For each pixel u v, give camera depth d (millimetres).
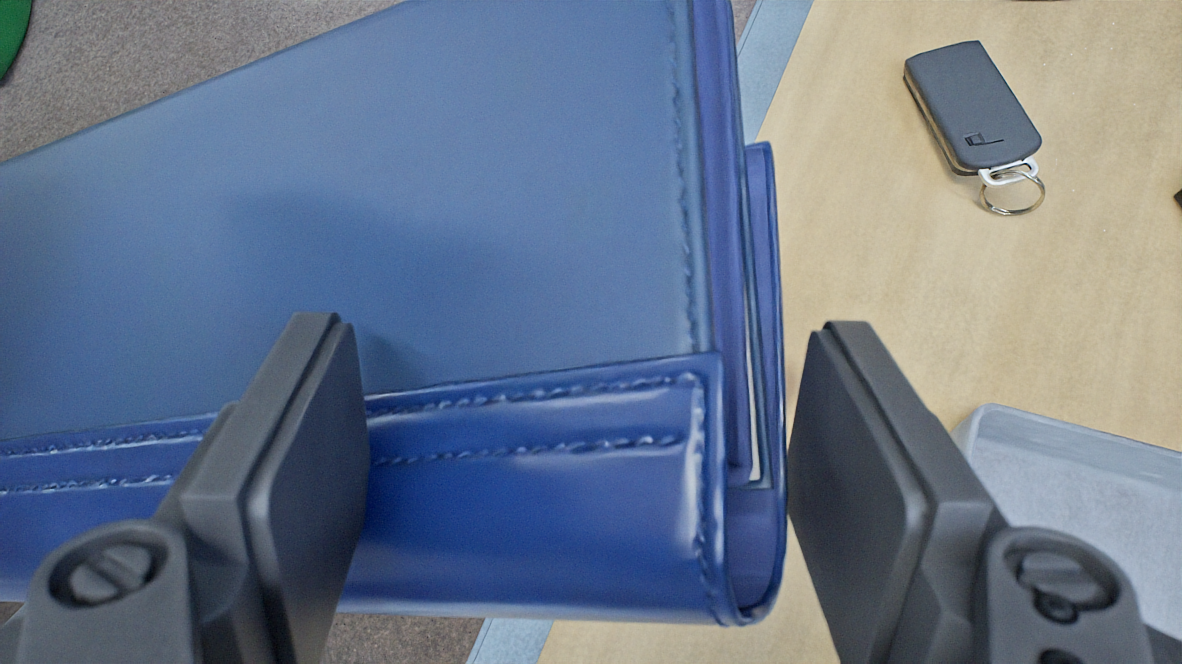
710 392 98
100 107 1297
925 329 352
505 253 119
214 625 74
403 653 1014
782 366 122
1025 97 378
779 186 377
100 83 1310
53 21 1356
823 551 105
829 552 103
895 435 88
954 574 81
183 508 76
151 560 75
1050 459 326
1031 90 379
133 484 146
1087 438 298
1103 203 360
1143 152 365
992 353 346
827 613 104
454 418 115
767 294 125
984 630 70
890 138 379
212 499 76
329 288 135
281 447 85
